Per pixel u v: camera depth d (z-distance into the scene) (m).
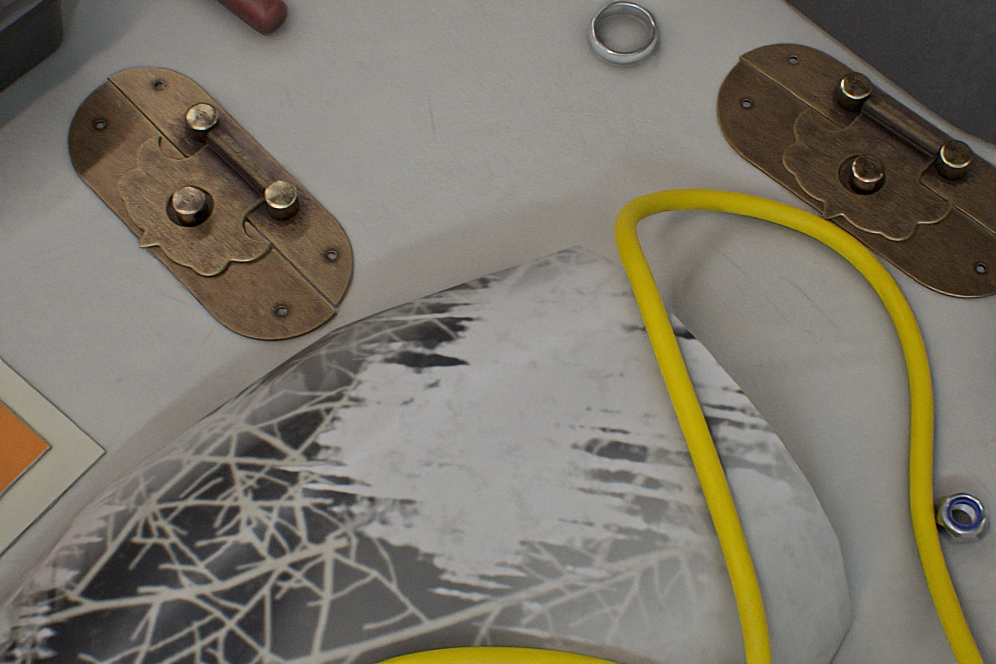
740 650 0.494
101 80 0.620
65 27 0.629
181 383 0.572
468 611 0.482
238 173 0.601
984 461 0.559
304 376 0.530
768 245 0.592
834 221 0.594
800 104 0.613
